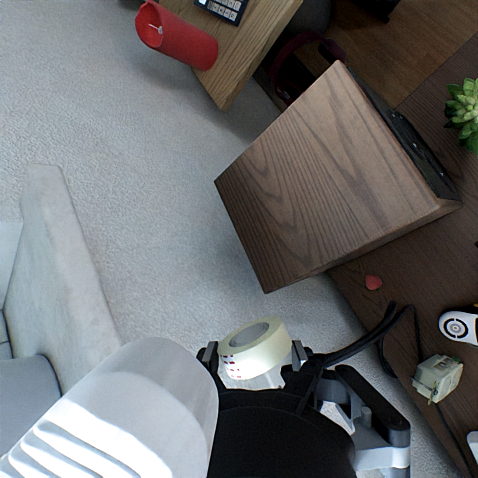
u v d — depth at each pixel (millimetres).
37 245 261
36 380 235
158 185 450
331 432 121
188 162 541
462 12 911
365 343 294
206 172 558
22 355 341
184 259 390
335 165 259
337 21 1182
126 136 477
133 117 523
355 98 244
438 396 360
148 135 516
